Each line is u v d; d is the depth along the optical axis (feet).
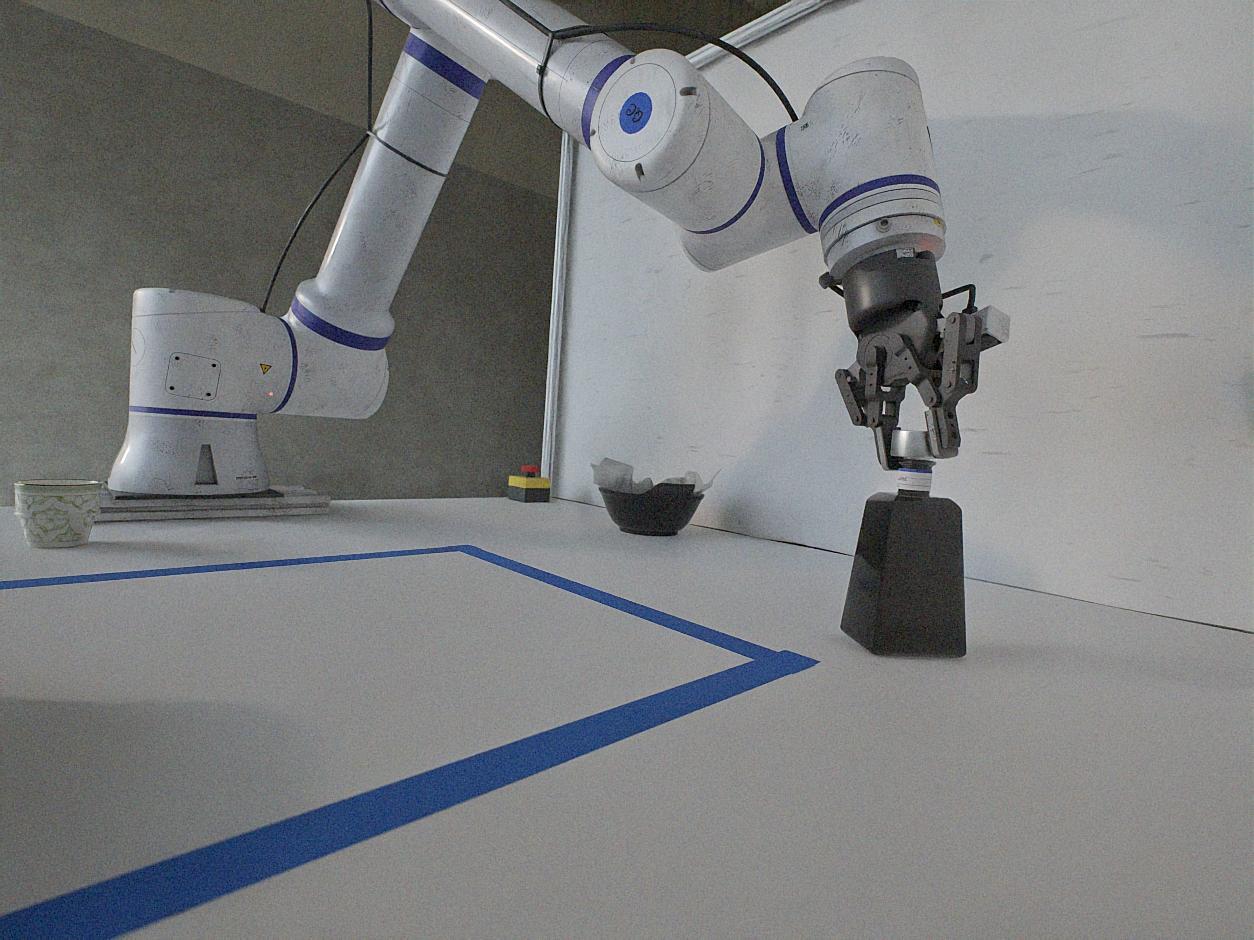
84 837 0.735
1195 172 2.248
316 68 14.375
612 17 19.750
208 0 12.960
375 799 0.847
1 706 1.030
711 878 0.740
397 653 1.389
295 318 3.262
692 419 3.935
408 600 1.808
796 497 3.431
